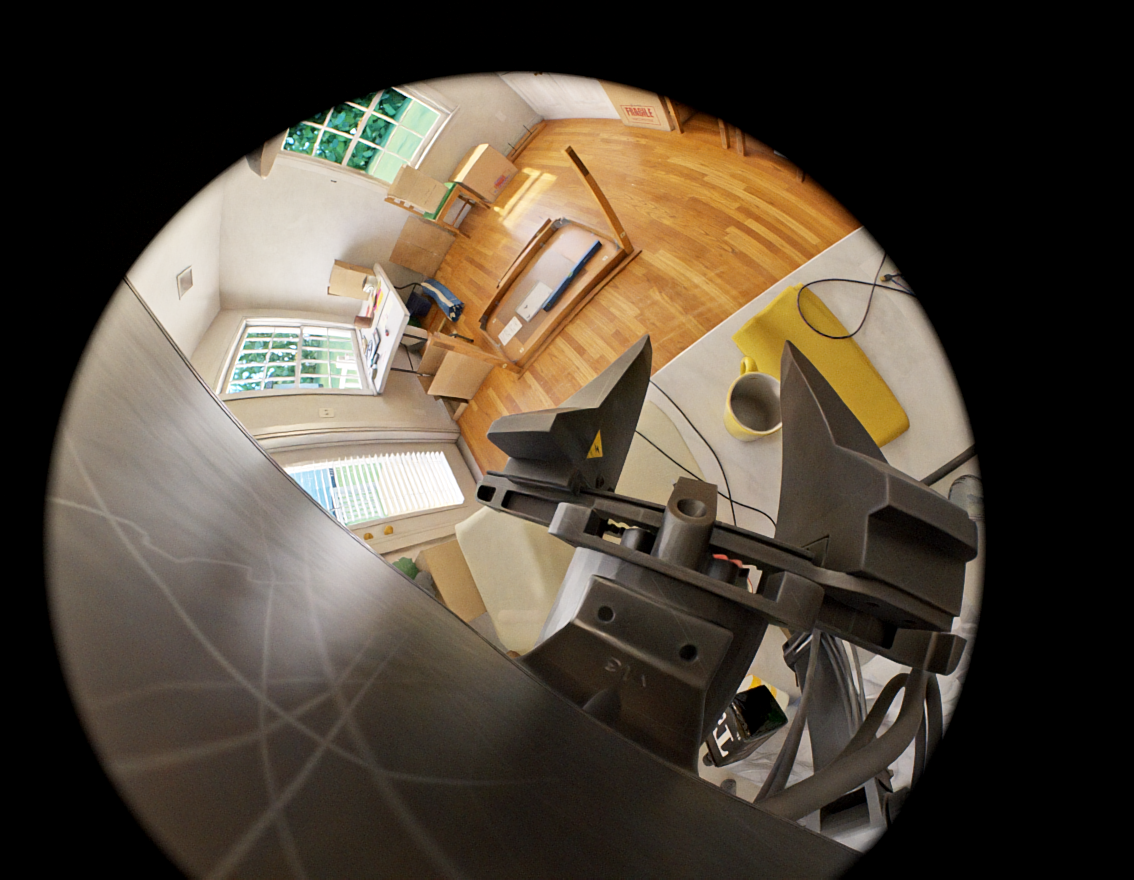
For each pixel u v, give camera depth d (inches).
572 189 23.35
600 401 2.57
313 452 49.26
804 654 5.75
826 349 4.15
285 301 45.20
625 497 2.56
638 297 31.61
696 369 10.57
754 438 8.27
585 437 2.65
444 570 27.34
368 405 61.21
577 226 29.30
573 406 2.78
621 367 2.64
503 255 46.15
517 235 40.08
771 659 10.54
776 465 8.96
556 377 51.69
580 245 31.91
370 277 47.95
